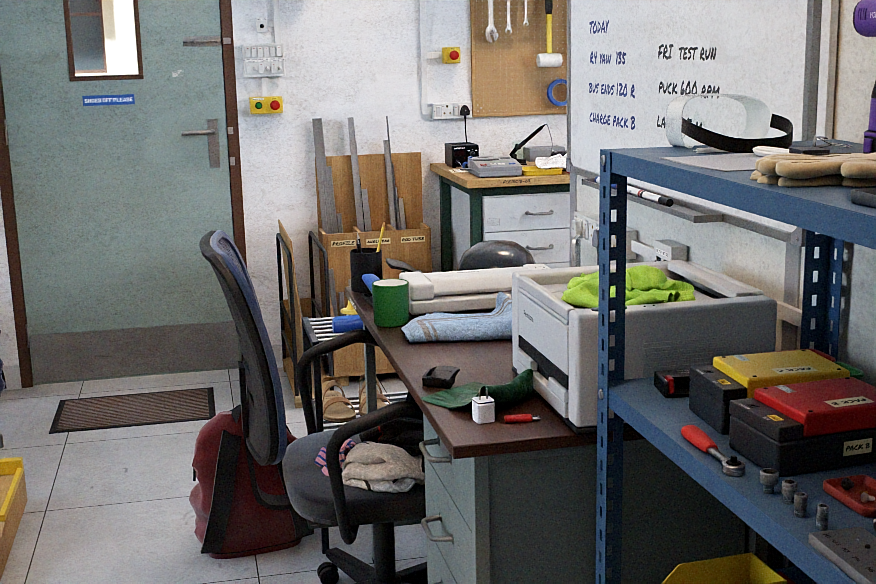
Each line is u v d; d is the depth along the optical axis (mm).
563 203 4287
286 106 4596
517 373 2047
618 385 1667
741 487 1280
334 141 4670
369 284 2640
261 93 4563
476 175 4239
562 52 4792
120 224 4549
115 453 3830
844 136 1693
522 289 1981
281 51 4514
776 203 1140
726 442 1423
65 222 4499
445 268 4795
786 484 1223
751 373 1458
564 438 1753
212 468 2951
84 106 4423
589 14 2675
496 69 4744
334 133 4663
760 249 1971
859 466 1333
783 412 1338
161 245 4603
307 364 2756
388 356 2253
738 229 2046
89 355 4630
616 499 1737
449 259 4790
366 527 3203
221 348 4747
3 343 4542
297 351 4596
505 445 1733
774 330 1783
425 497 2191
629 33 2444
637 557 1893
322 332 3025
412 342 2303
